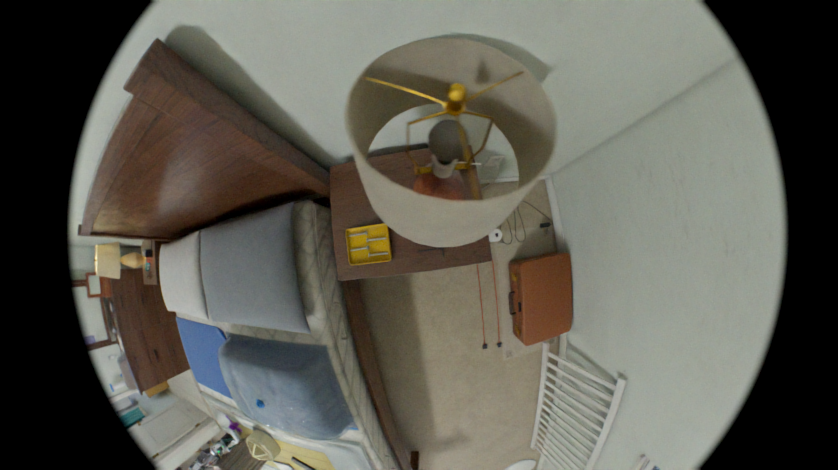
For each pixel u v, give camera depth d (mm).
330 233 828
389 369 1124
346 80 306
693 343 225
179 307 512
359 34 207
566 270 991
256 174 446
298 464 533
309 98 323
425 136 599
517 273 1040
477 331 1145
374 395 771
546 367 1067
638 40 139
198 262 588
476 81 252
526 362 1123
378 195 209
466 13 187
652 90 252
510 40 237
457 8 178
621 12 105
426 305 1158
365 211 592
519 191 157
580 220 921
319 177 591
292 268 584
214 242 526
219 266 512
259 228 546
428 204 166
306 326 571
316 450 573
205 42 93
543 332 965
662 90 233
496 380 1115
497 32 222
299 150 466
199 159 263
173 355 777
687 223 300
